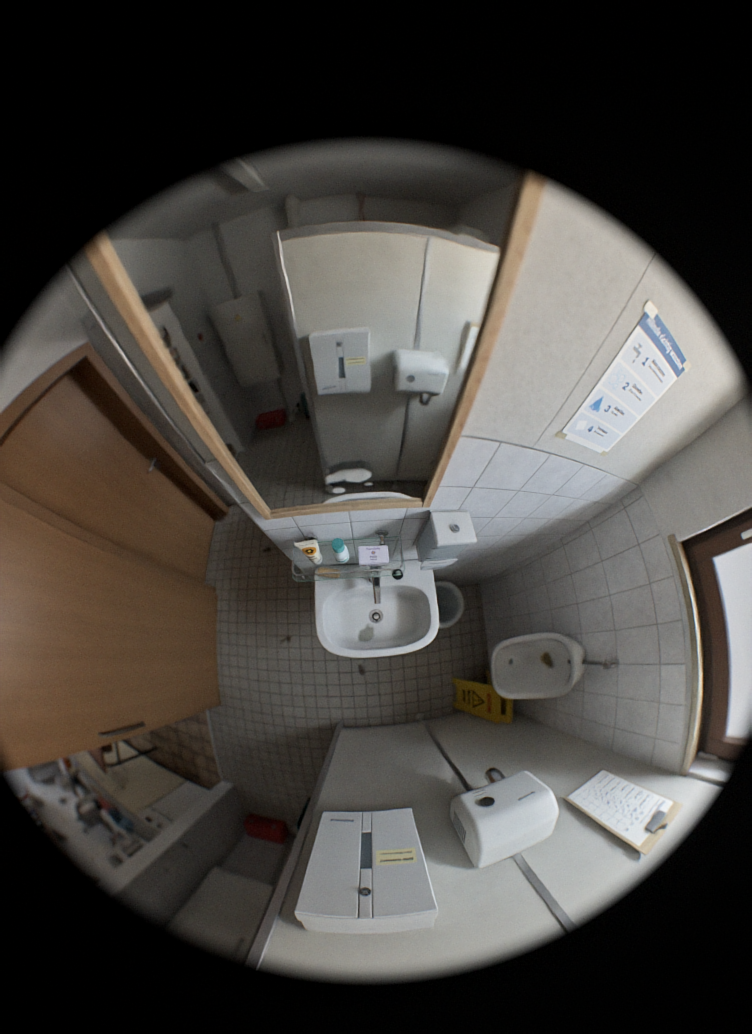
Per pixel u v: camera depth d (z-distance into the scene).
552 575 0.868
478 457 0.353
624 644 0.387
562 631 0.766
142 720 0.569
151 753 1.031
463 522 0.526
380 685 1.492
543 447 0.304
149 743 1.080
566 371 0.142
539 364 0.151
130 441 0.739
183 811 0.543
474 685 1.225
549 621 0.875
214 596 1.656
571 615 0.715
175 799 0.624
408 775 0.658
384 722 1.386
